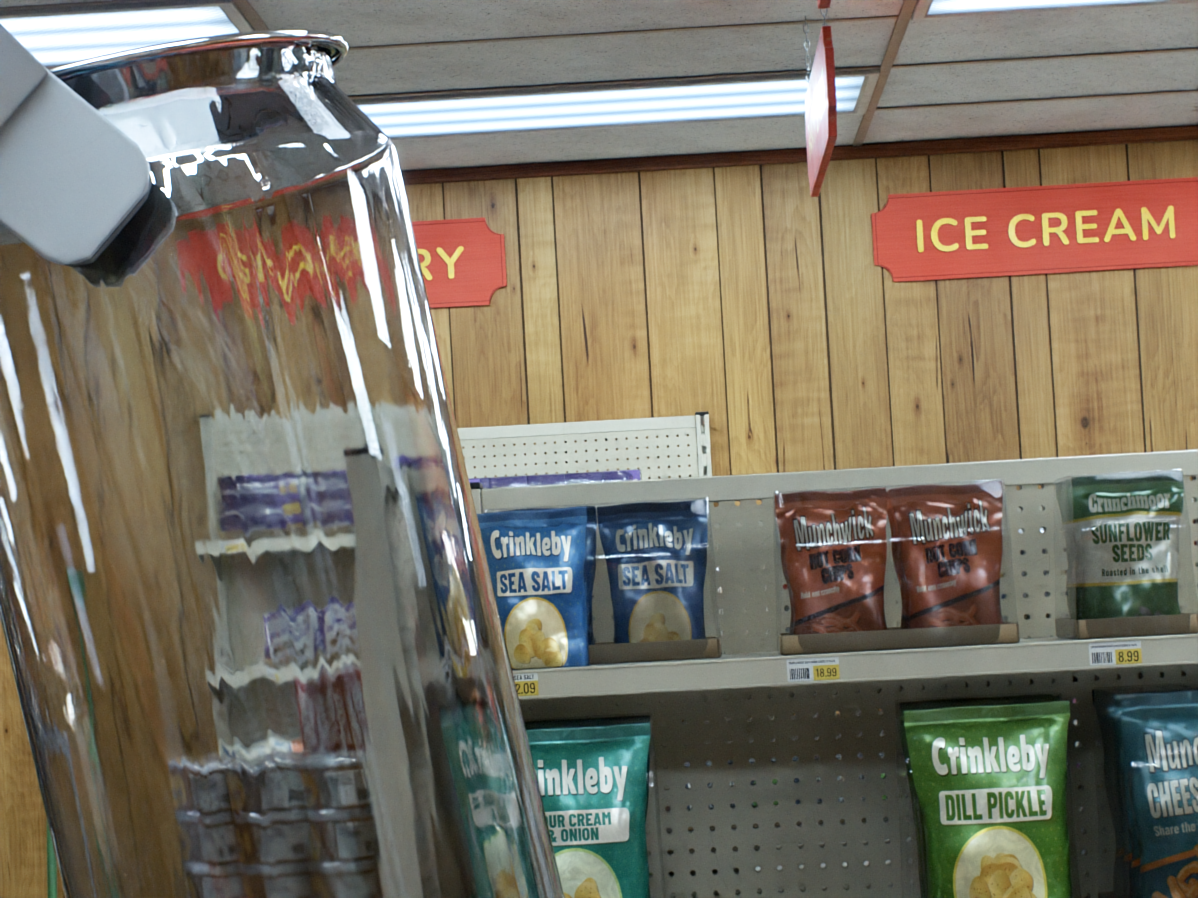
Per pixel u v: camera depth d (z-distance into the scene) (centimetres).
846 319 814.9
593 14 615.2
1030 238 813.0
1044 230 813.0
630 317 816.3
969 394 813.3
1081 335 813.2
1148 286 813.3
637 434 810.1
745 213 816.7
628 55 664.5
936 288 814.6
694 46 657.8
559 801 350.3
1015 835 348.8
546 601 354.3
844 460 813.4
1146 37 676.7
